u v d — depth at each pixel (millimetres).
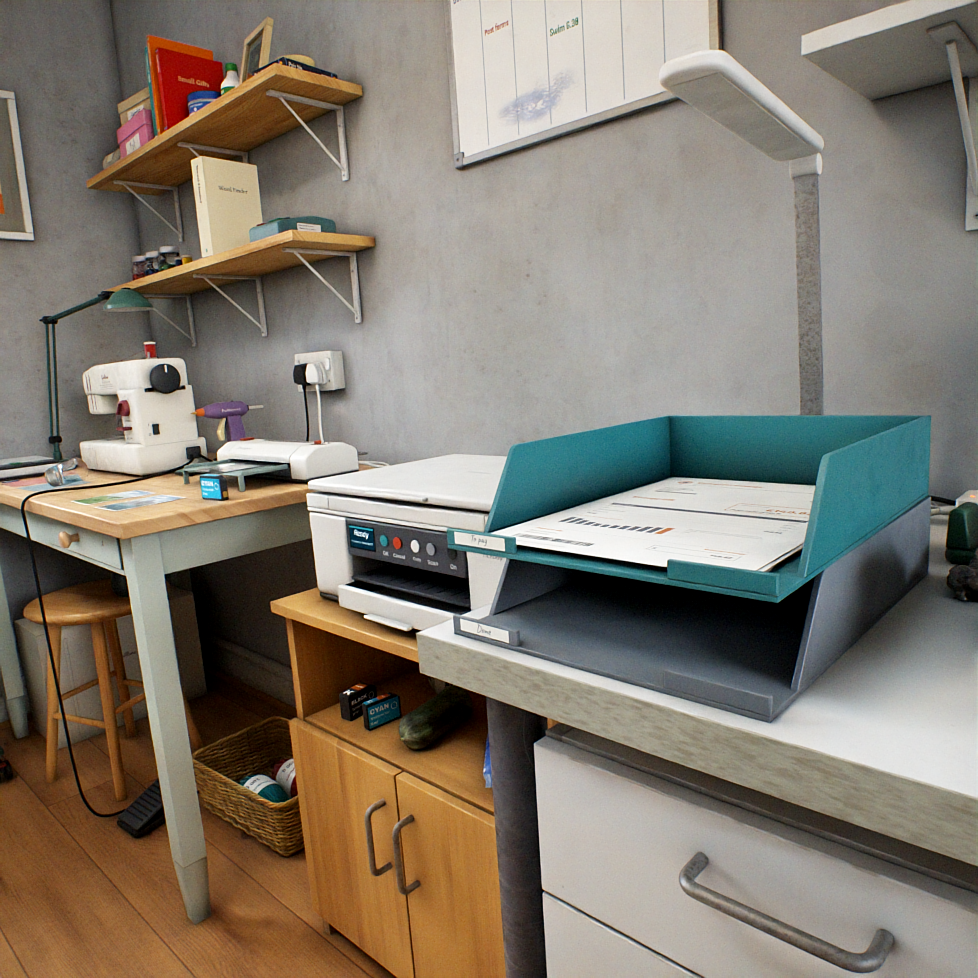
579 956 581
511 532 574
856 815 373
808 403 834
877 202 915
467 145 1340
